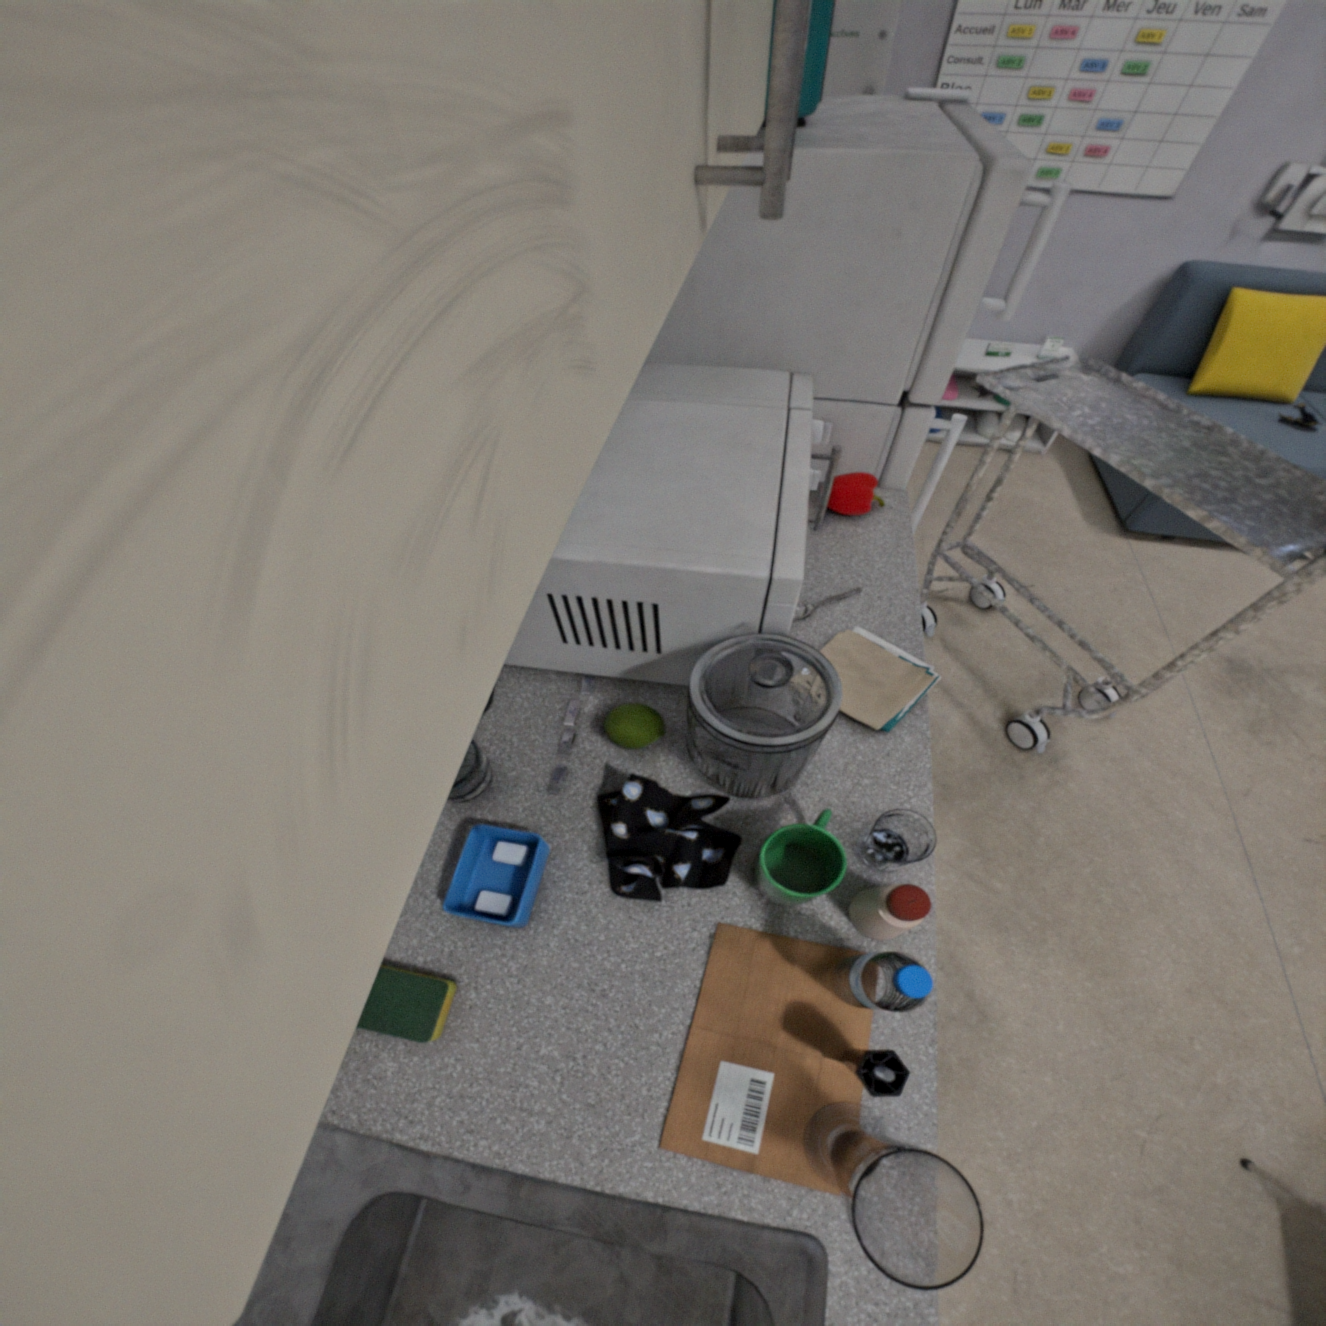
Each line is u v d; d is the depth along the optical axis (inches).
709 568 22.13
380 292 2.87
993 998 50.47
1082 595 79.32
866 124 28.09
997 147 25.01
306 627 2.85
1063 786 62.61
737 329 32.97
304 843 3.04
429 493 3.75
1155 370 86.12
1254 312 72.22
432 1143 19.53
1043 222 26.15
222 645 2.35
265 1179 2.93
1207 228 73.48
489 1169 18.96
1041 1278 38.47
